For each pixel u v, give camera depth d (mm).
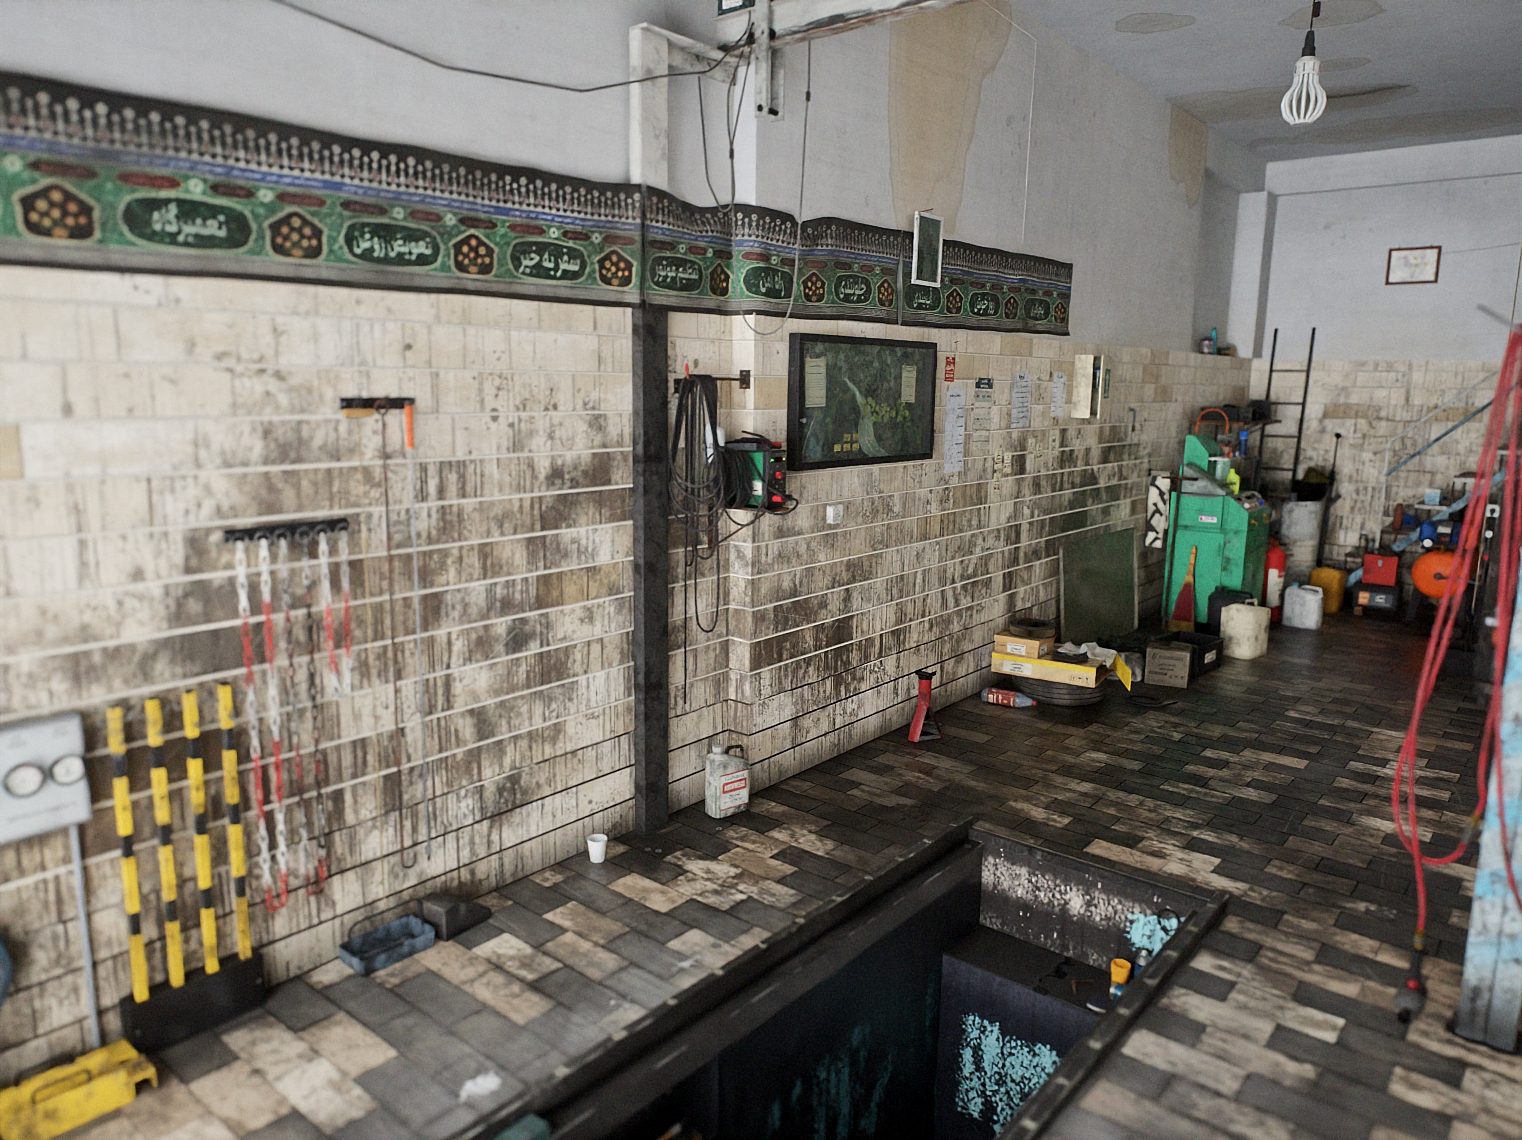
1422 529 8247
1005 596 6410
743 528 4481
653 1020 2958
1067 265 6494
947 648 5921
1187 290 8293
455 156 3274
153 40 2625
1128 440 7660
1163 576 8629
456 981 3204
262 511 2961
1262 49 6318
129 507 2695
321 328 3027
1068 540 7043
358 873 3338
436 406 3348
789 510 4176
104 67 2551
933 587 5713
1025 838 4273
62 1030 2725
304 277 2963
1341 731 5669
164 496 2757
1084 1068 2769
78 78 2513
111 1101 2630
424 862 3526
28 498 2522
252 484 2930
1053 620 7014
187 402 2772
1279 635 7855
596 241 3720
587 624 3960
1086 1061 2797
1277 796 4752
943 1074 4231
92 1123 2577
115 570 2688
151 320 2682
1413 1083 2797
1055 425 6663
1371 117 7857
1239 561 7706
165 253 2682
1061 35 6118
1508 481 2744
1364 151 8980
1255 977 3289
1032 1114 2591
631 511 4065
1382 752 5350
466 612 3533
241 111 2806
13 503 2500
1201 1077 2809
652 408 4001
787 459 4574
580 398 3800
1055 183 6292
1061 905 4131
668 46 3905
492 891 3766
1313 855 4156
